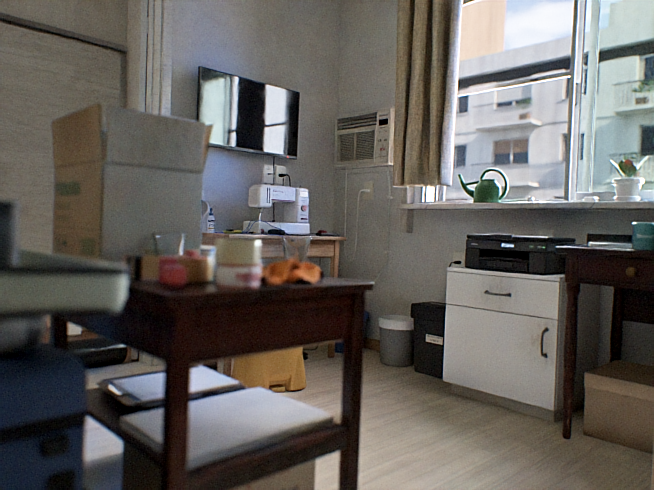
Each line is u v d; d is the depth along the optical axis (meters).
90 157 1.259
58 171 1.432
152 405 1.342
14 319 0.913
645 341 2.466
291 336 1.179
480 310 2.539
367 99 3.692
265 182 3.477
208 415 1.290
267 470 1.149
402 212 3.388
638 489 1.742
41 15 4.110
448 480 1.749
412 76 3.046
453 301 2.644
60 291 0.739
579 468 1.880
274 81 3.502
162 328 1.028
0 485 0.842
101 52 4.369
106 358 2.950
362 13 3.734
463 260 3.133
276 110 3.401
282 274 1.195
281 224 3.181
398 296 3.482
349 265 3.796
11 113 3.952
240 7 3.304
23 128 4.009
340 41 3.884
